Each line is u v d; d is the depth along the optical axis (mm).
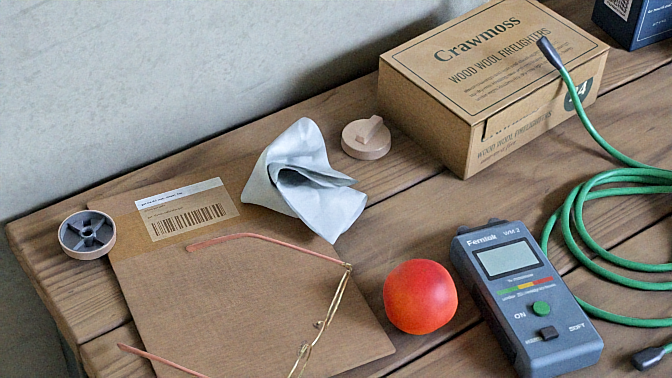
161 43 857
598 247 841
